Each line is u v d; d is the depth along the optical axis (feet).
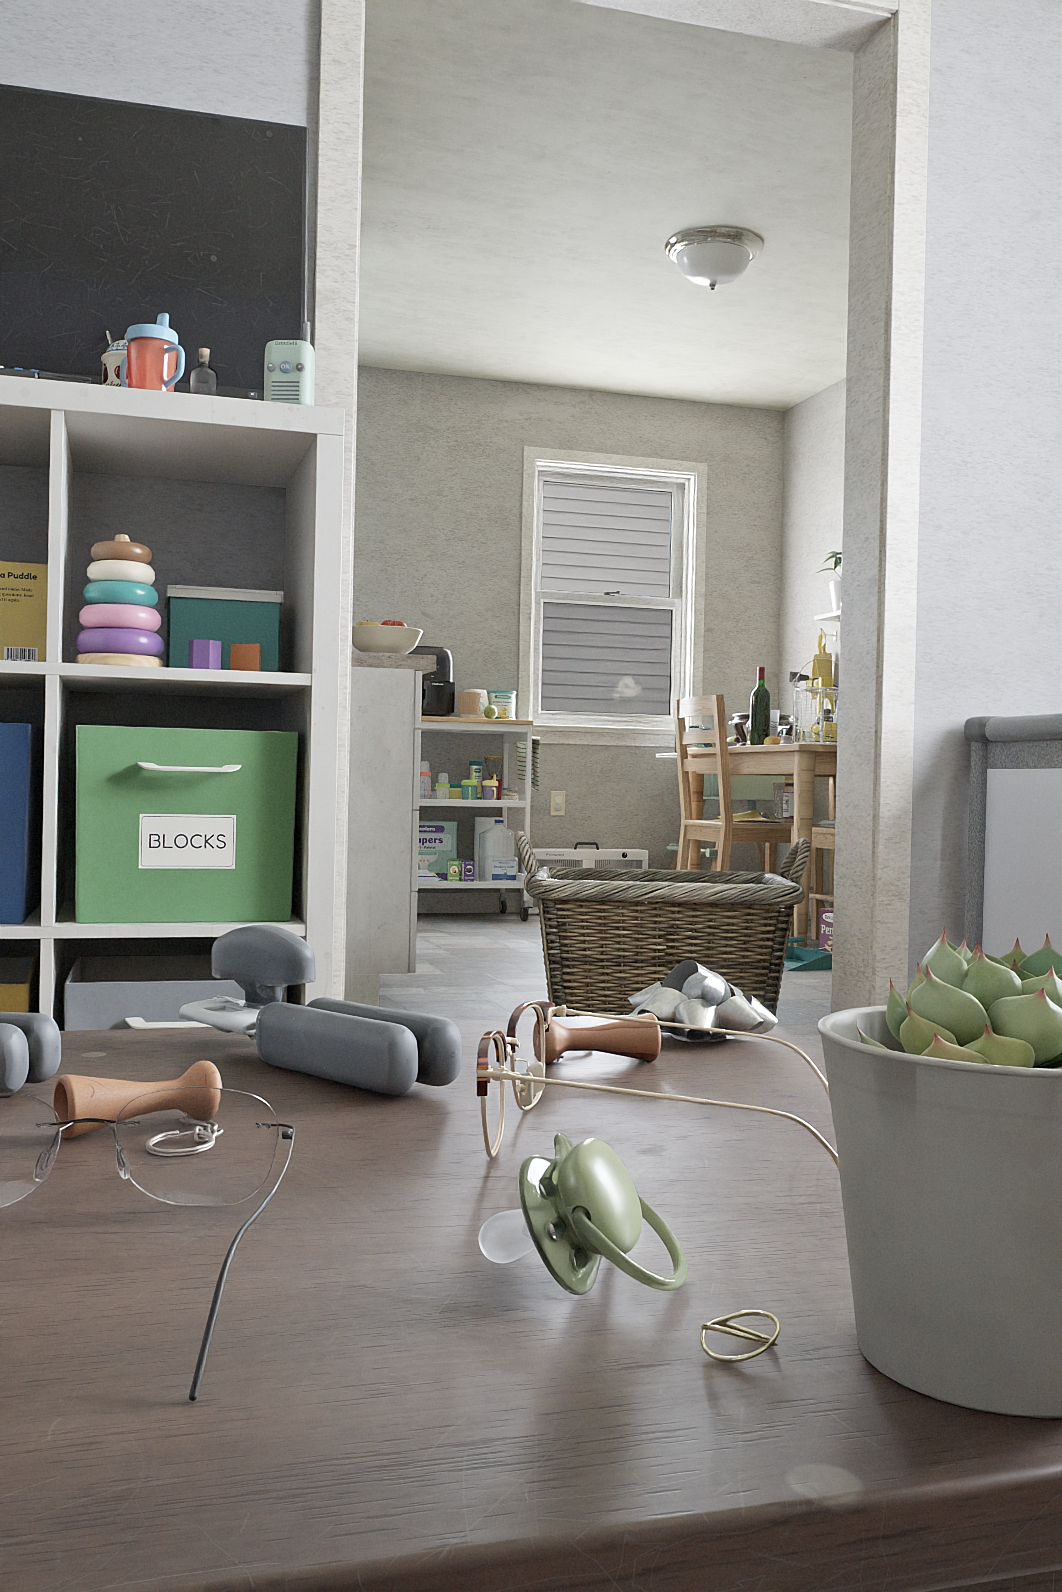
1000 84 8.903
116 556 6.369
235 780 6.421
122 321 6.815
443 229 15.088
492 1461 0.937
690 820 18.612
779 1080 2.177
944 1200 1.019
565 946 9.215
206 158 6.915
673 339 18.636
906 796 8.718
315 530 6.391
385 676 11.599
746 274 16.214
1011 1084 0.984
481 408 20.645
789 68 11.551
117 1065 2.179
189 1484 0.898
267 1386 1.044
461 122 12.626
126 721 7.428
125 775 6.269
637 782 21.426
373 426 20.190
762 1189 1.585
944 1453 0.962
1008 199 8.931
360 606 20.171
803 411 21.427
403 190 14.111
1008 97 8.921
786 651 21.822
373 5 10.748
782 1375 1.084
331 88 7.641
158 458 6.965
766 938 9.171
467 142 13.019
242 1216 1.446
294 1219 1.440
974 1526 0.923
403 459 20.322
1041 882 8.151
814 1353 1.128
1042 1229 0.996
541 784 20.987
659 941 9.172
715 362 19.606
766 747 16.672
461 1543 0.835
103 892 6.255
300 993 6.574
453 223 14.919
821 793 20.640
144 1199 1.496
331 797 6.427
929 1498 0.914
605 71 11.666
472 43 11.270
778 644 22.074
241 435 6.456
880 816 8.669
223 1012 2.343
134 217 6.824
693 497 21.625
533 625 21.096
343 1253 1.340
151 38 7.419
